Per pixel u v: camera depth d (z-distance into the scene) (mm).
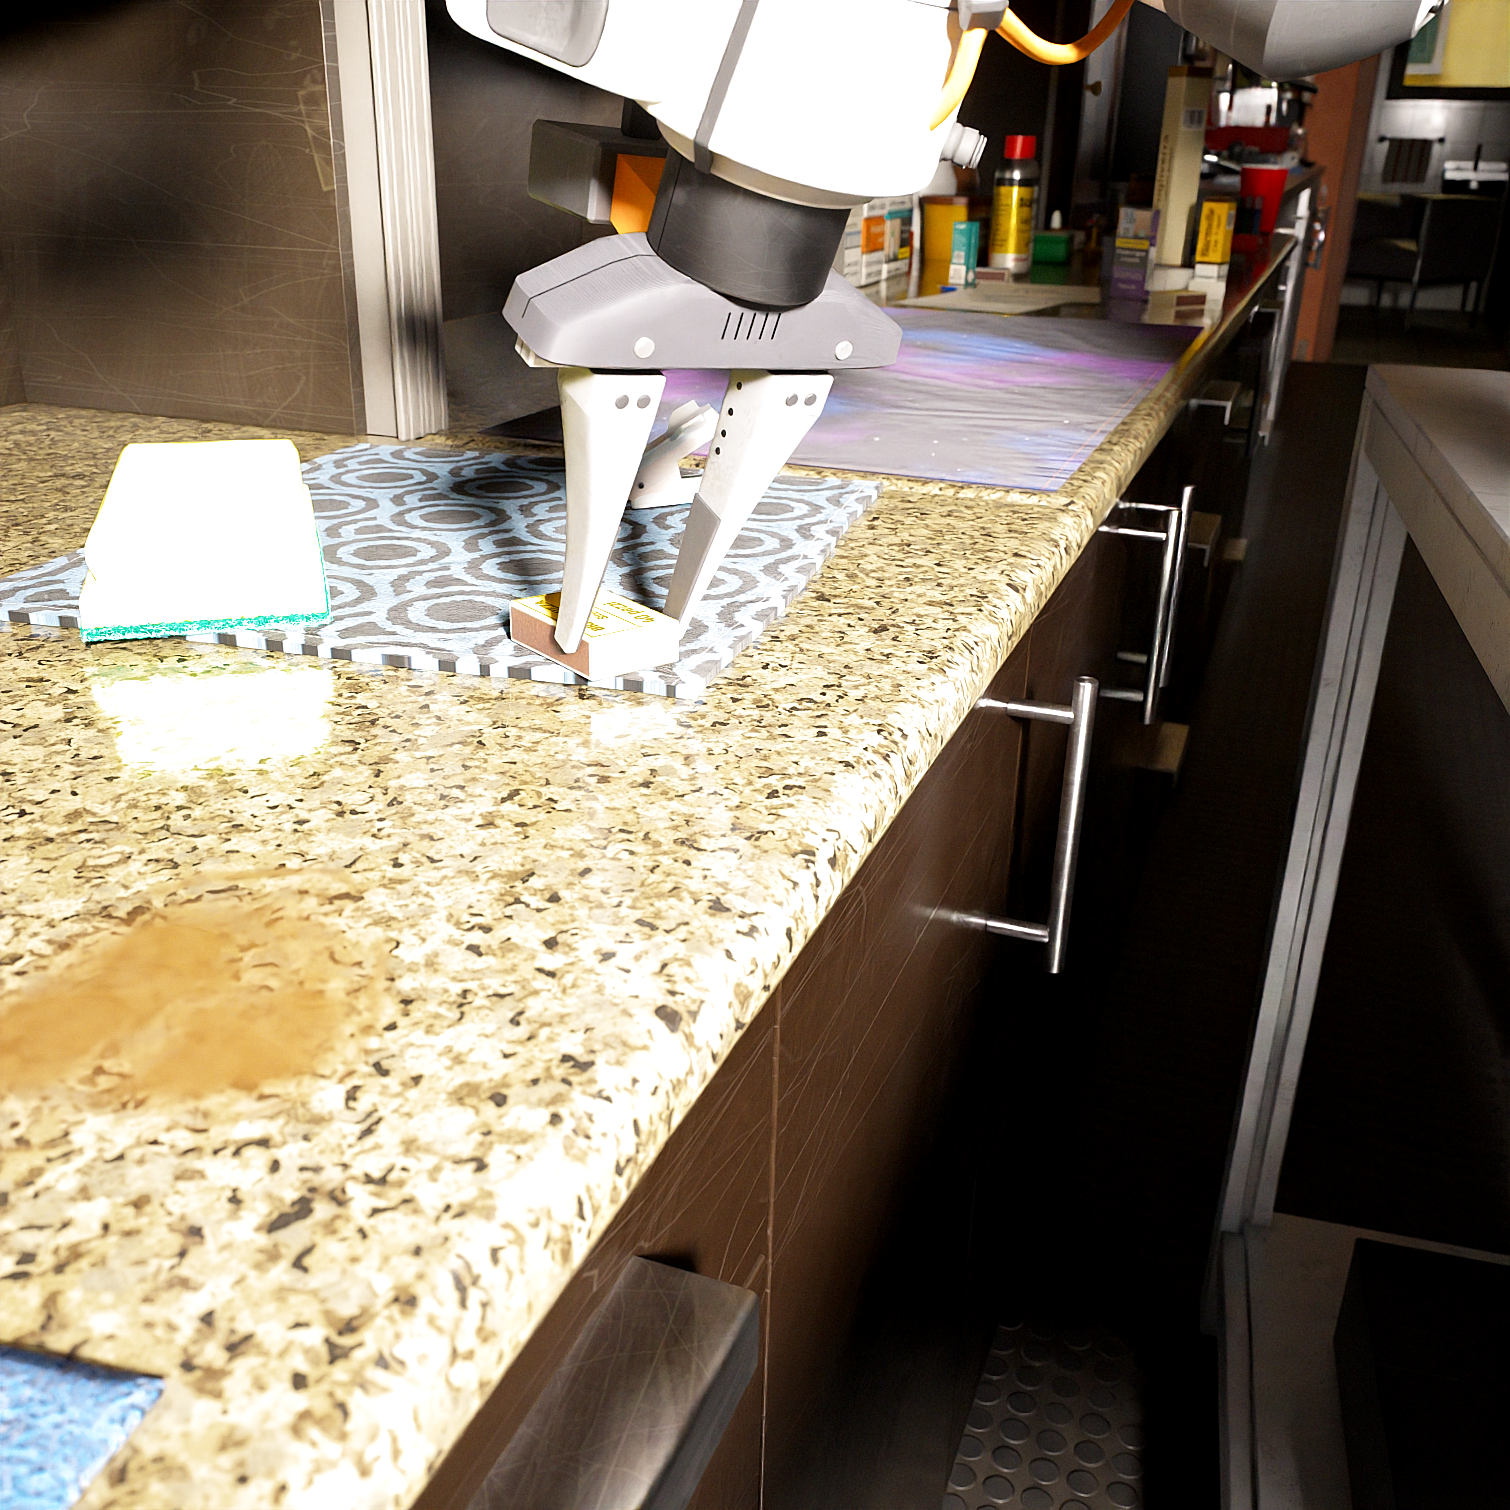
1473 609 626
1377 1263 1076
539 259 1561
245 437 883
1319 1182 1548
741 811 414
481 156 1428
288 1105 286
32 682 496
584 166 442
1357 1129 1632
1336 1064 1747
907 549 678
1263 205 2756
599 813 411
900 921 608
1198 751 2632
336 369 880
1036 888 1001
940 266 2129
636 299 395
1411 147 9500
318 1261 247
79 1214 257
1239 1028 1813
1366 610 1057
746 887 372
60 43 868
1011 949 935
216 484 572
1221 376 1904
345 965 333
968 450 889
